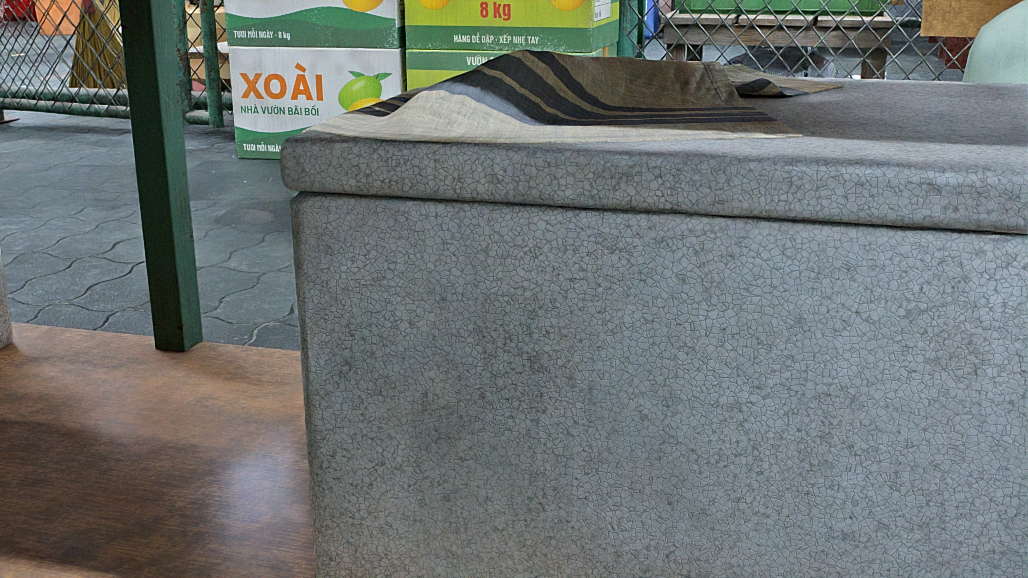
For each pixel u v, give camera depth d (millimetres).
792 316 555
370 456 647
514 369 605
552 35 2388
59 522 776
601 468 608
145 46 1011
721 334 568
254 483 831
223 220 2096
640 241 565
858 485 570
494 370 609
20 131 3089
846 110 683
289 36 2556
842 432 565
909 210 525
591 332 587
